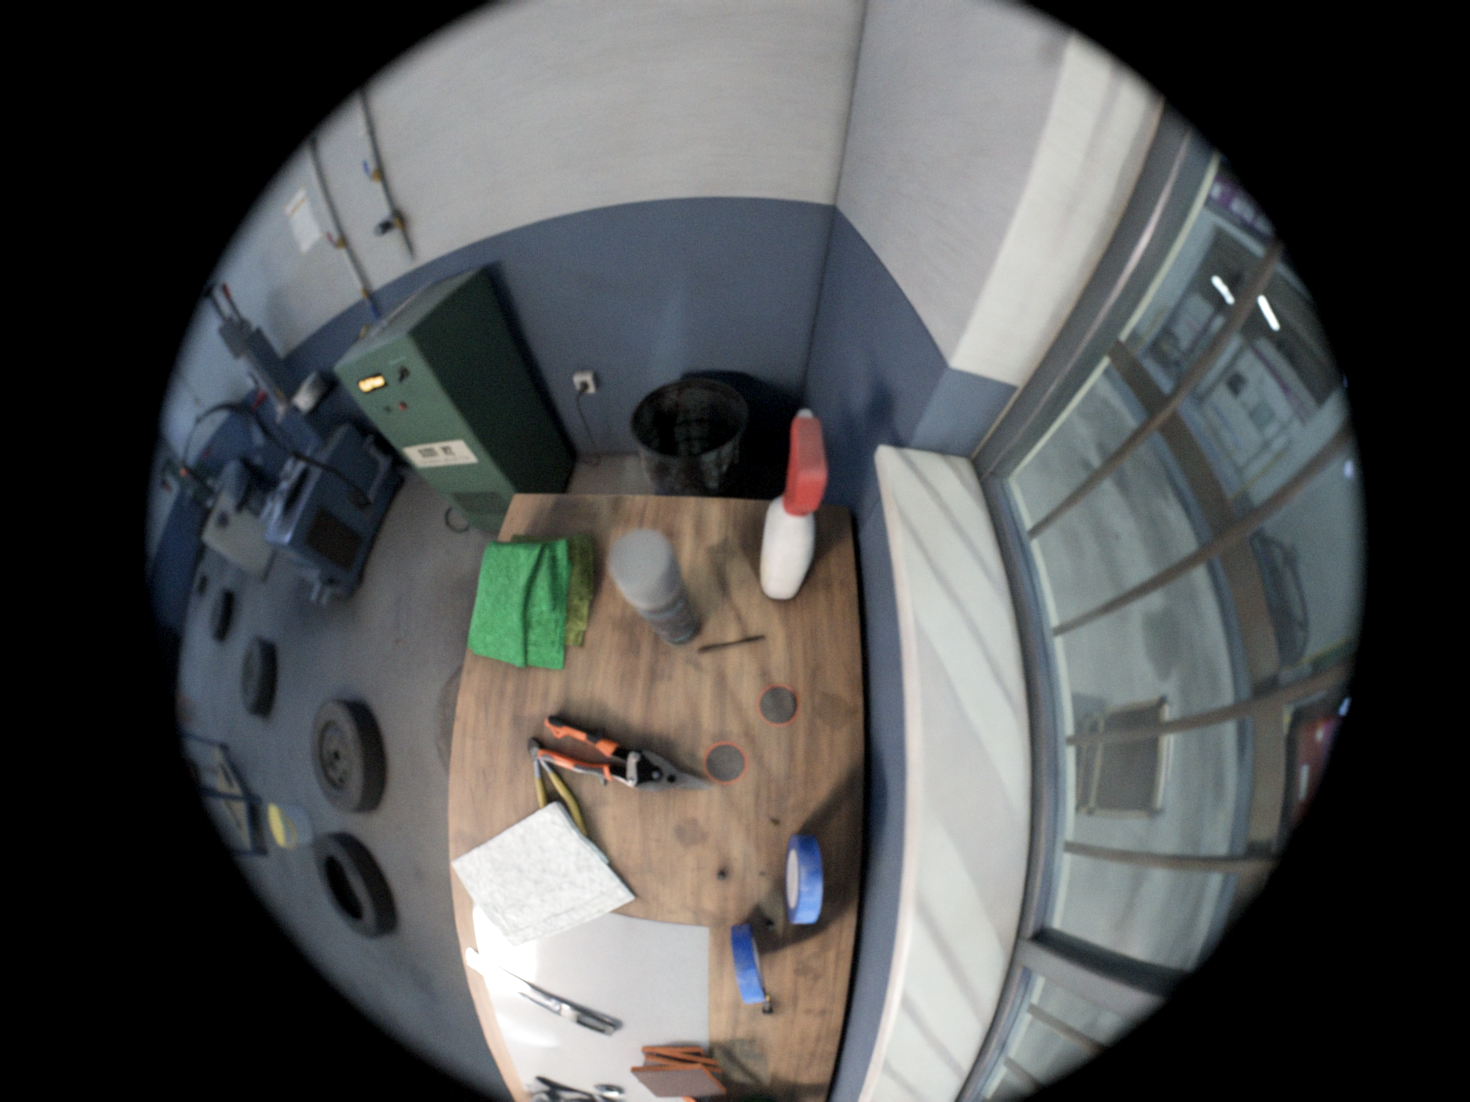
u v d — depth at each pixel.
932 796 0.244
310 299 0.491
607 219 0.733
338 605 1.231
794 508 0.361
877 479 0.531
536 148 0.460
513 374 1.062
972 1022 0.100
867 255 0.514
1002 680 0.292
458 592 1.366
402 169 0.305
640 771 0.406
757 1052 0.181
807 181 0.650
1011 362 0.284
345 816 0.701
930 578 0.338
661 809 0.400
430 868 0.743
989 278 0.213
